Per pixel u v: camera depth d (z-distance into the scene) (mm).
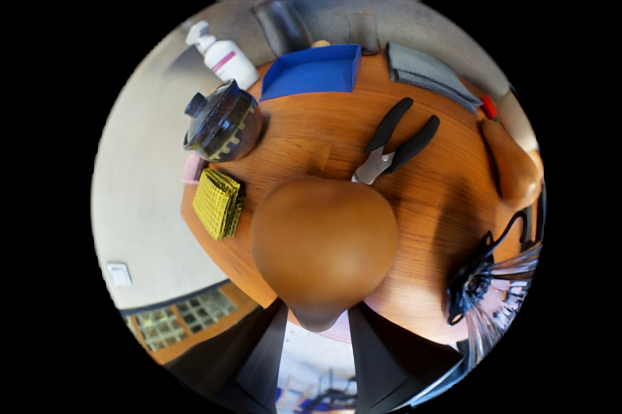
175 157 183
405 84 82
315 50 97
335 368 699
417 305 61
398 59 72
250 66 125
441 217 67
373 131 89
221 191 97
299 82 119
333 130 99
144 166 94
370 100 92
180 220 239
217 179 110
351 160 92
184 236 255
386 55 88
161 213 170
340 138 96
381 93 90
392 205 80
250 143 103
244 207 117
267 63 179
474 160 55
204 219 104
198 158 135
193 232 156
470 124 54
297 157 105
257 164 119
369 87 94
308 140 105
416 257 70
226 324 597
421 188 74
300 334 918
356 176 83
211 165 153
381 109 89
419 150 69
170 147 157
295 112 114
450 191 66
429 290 61
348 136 95
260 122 100
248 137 94
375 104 91
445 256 61
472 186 57
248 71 129
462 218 59
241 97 68
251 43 105
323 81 108
